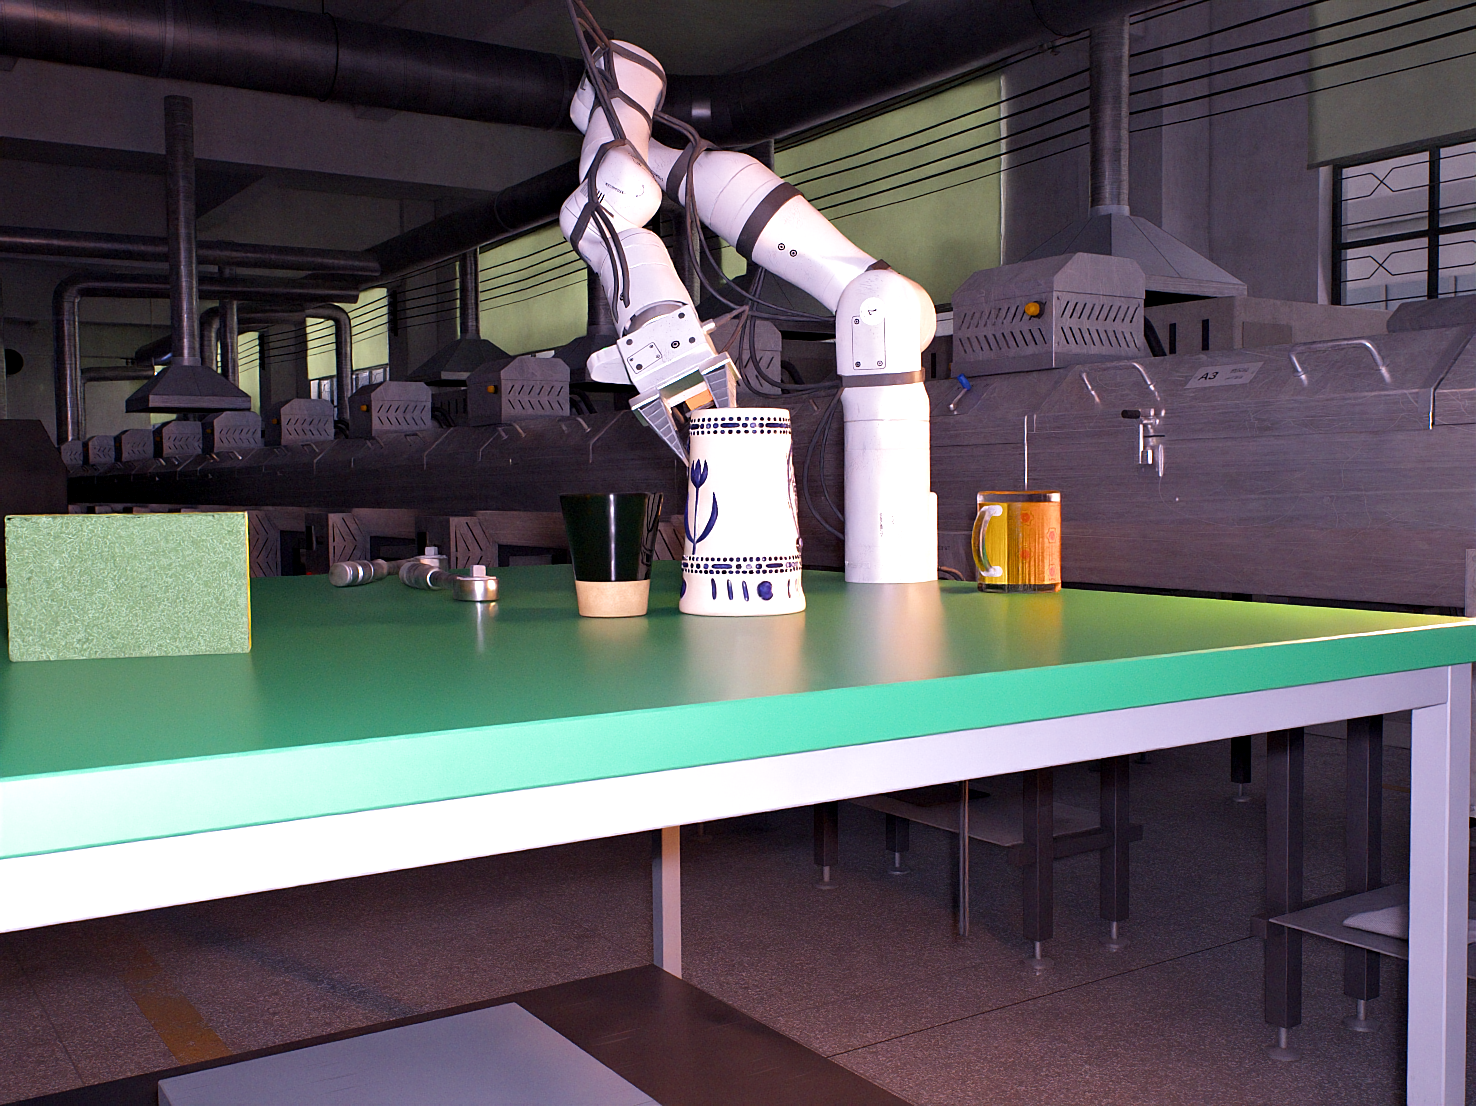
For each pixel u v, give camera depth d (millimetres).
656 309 1312
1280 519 2147
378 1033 1346
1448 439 1928
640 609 1177
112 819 556
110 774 555
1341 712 994
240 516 937
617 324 1333
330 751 602
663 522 3653
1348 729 2401
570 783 674
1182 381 2344
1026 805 2735
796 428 3154
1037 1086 2193
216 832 588
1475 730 1835
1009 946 2857
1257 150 7615
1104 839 2821
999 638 980
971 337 2825
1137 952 2812
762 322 3733
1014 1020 2463
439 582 1439
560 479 4095
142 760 568
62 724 659
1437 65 6754
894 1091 2181
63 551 910
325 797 601
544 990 1978
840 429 3018
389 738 616
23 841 540
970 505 2700
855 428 1541
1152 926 2975
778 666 842
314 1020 2499
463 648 955
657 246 1362
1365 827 2382
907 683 770
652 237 1367
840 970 2727
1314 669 960
